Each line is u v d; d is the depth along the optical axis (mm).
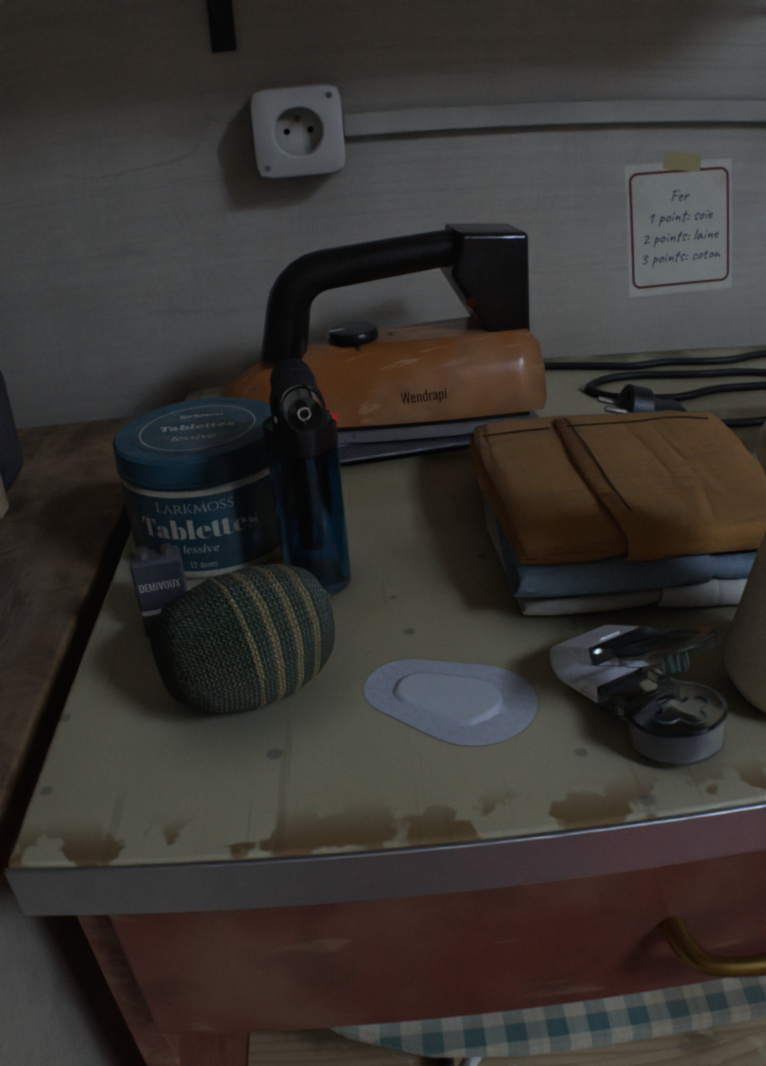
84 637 546
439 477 621
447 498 592
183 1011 402
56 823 354
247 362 823
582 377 780
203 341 811
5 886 431
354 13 689
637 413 595
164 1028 409
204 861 336
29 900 339
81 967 518
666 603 452
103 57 692
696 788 349
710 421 568
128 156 731
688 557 445
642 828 337
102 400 830
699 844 344
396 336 658
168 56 696
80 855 338
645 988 414
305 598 394
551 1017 569
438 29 699
